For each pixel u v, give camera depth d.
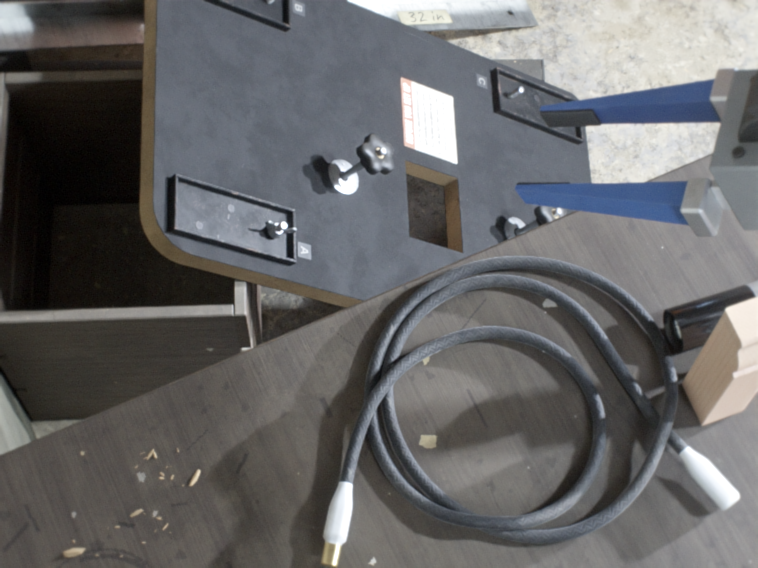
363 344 0.900
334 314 0.908
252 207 1.465
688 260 0.925
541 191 0.794
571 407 0.886
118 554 0.847
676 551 0.852
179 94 1.458
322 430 0.878
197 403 0.884
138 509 0.857
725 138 0.726
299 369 0.893
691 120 0.788
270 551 0.849
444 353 0.898
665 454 0.875
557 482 0.867
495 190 1.706
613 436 0.879
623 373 0.886
